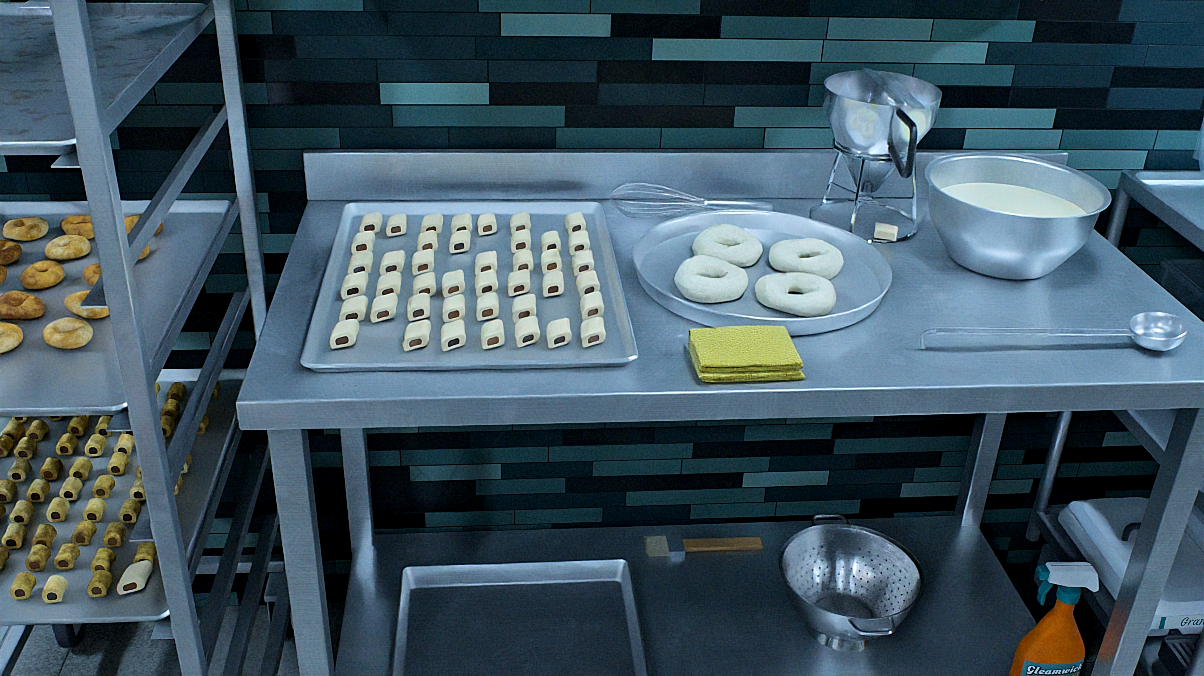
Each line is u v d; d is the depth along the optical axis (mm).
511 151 1794
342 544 2165
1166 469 1507
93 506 1534
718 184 1847
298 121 1765
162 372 1873
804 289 1538
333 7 1687
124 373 1182
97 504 1540
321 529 2143
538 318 1469
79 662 2067
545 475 2130
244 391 1293
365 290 1524
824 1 1749
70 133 1151
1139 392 1382
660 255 1652
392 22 1705
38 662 2063
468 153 1784
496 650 1855
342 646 1853
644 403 1324
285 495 1370
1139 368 1406
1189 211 1773
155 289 1508
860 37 1782
